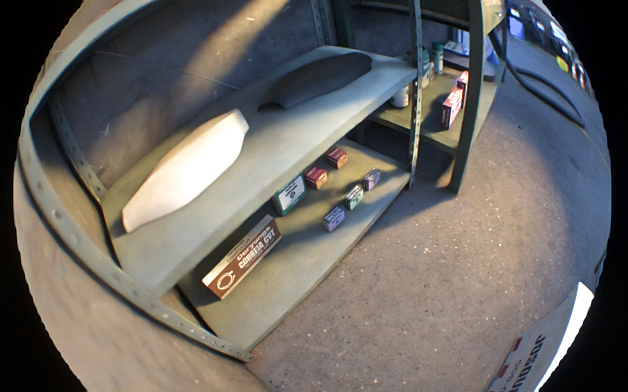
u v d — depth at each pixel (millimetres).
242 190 490
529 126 1311
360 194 991
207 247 440
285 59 865
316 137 557
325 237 934
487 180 1095
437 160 1226
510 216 945
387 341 751
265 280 858
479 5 477
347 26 909
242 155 557
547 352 275
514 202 984
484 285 791
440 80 1321
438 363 653
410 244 971
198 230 444
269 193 502
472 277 826
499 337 635
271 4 700
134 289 340
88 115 450
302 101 664
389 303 839
